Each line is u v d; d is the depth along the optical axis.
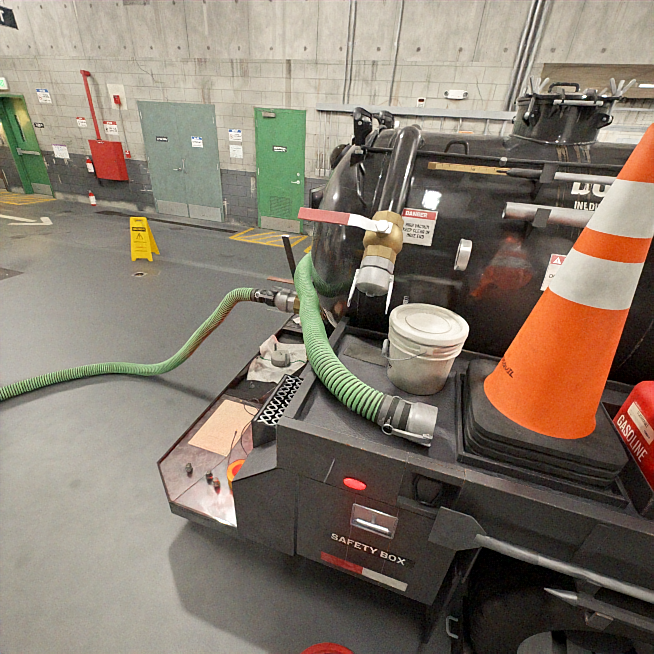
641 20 4.320
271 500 1.122
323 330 1.262
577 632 1.169
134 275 4.657
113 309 3.788
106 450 2.172
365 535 1.067
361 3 5.087
